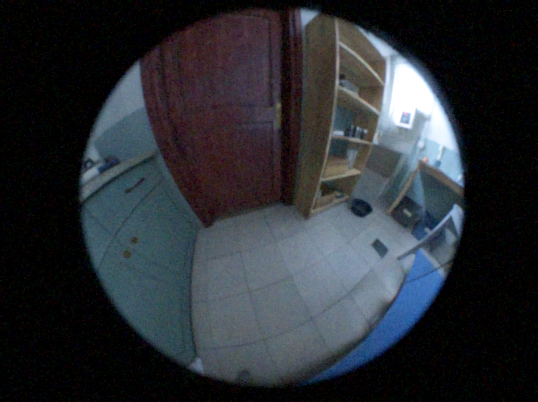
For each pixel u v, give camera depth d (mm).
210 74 365
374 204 1191
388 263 538
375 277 491
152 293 200
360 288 466
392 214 987
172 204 598
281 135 818
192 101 433
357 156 940
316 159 710
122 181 210
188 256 597
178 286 376
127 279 126
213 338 264
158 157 463
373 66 309
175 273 408
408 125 577
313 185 829
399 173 962
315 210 1014
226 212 1111
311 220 1056
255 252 795
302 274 634
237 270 666
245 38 248
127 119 217
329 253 744
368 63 323
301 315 409
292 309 446
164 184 530
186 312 305
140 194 316
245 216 1132
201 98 446
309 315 403
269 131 773
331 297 471
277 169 1020
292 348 246
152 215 385
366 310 330
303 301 482
